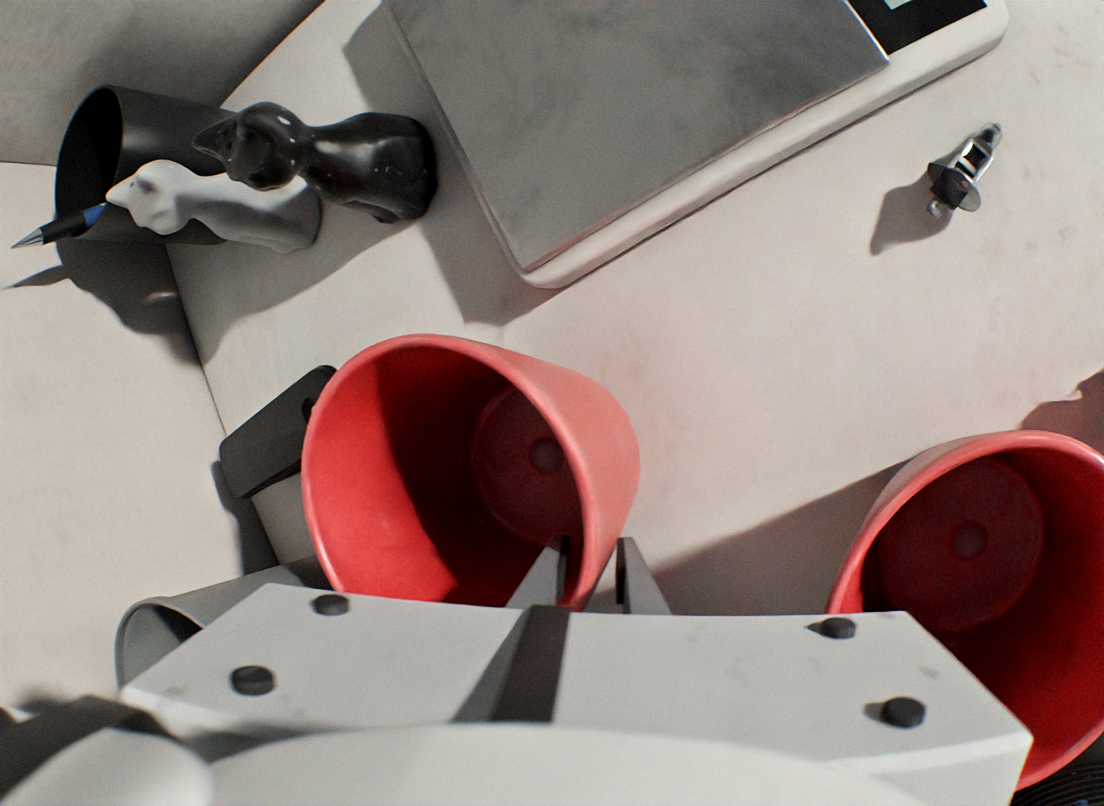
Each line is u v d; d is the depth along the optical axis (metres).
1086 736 0.137
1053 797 0.146
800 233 0.250
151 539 0.315
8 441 0.259
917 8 0.200
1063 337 0.210
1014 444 0.144
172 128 0.291
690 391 0.275
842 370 0.249
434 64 0.276
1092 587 0.167
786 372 0.258
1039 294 0.213
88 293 0.335
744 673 0.091
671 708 0.081
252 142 0.220
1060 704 0.157
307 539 0.366
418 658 0.094
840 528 0.255
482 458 0.306
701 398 0.273
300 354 0.354
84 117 0.291
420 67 0.280
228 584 0.247
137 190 0.250
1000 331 0.222
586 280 0.287
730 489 0.272
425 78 0.280
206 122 0.314
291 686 0.081
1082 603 0.172
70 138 0.293
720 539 0.275
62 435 0.290
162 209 0.256
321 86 0.334
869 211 0.238
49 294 0.309
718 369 0.269
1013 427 0.223
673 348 0.276
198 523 0.346
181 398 0.371
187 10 0.291
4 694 0.205
